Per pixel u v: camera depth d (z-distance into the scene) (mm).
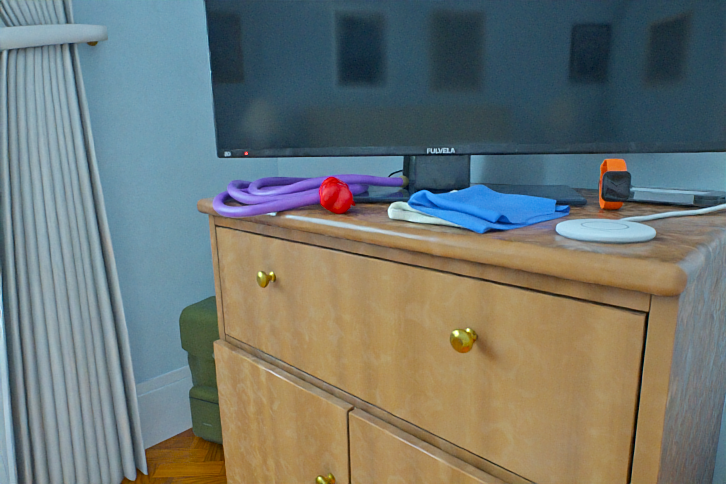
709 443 777
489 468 597
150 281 1427
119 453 1307
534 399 536
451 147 845
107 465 1279
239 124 940
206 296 1567
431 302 613
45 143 1066
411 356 653
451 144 843
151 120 1368
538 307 514
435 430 646
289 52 884
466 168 862
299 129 910
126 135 1325
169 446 1476
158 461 1408
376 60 846
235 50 910
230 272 945
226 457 1054
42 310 1121
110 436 1272
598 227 519
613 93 761
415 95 841
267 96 913
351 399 759
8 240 1042
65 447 1182
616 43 746
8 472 1206
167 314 1478
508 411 562
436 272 600
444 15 802
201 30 1440
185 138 1447
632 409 465
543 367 522
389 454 687
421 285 619
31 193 1078
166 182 1423
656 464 459
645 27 731
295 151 922
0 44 1002
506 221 583
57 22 1077
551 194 790
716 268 569
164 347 1485
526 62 784
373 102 863
